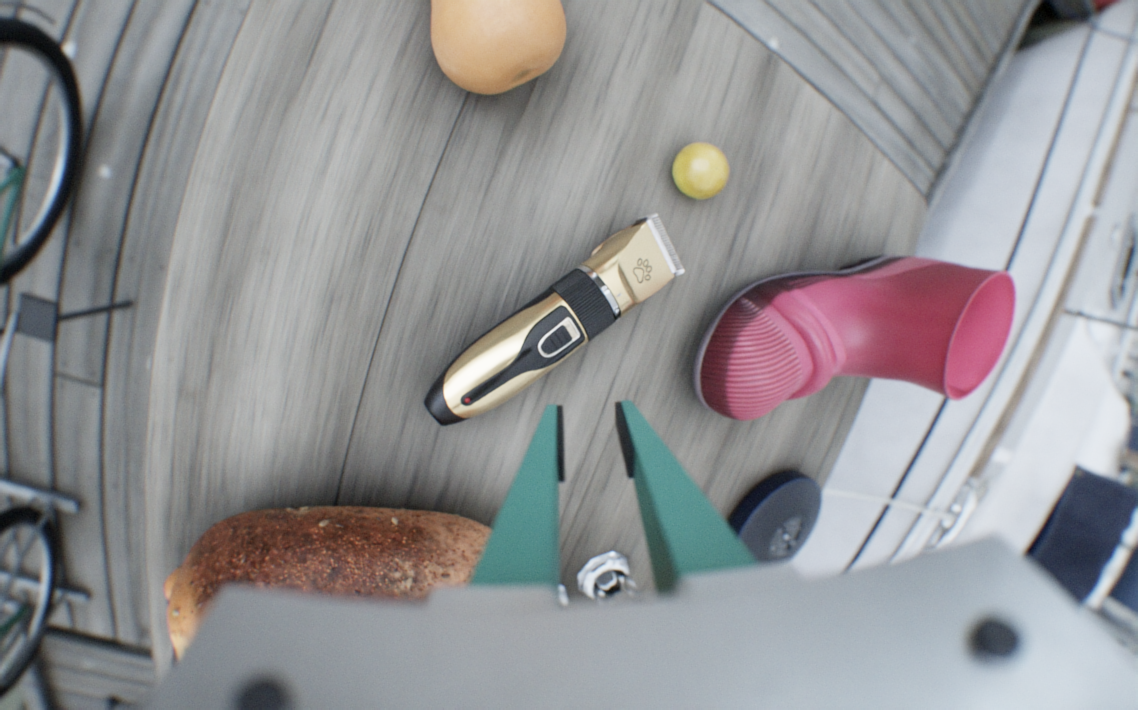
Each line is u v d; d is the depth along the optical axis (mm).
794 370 296
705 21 283
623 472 355
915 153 1671
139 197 789
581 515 352
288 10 195
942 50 1614
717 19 286
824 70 1375
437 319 272
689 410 364
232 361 232
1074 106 1613
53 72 534
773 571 67
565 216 285
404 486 291
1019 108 1926
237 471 247
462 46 189
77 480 848
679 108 294
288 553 201
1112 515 968
